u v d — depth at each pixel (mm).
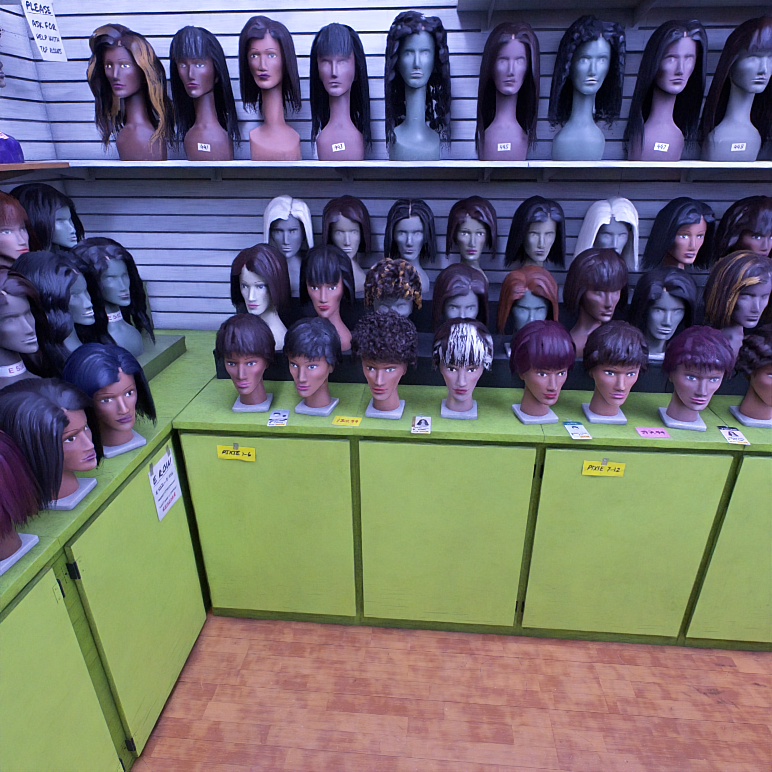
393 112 2009
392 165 1902
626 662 1933
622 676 1881
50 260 1590
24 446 1178
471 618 1996
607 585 1878
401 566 1918
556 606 1938
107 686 1466
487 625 2028
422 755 1637
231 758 1629
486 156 1980
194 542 1996
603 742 1672
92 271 1810
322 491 1808
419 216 2058
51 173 2289
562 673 1893
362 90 1930
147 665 1638
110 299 1891
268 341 1699
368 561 1920
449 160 2106
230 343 1635
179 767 1605
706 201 2198
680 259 2035
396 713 1759
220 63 1932
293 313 2199
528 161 1939
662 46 1765
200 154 2040
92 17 2088
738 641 1961
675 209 1997
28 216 1957
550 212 2022
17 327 1432
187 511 1929
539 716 1749
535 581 1897
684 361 1565
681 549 1788
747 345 1656
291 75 1899
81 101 2230
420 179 2251
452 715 1753
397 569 1925
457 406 1743
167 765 1610
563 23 1974
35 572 1143
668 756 1632
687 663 1928
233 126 2044
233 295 1920
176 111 2012
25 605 1125
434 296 1860
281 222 2097
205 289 2517
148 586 1630
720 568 1808
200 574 2059
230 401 1860
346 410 1796
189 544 1906
